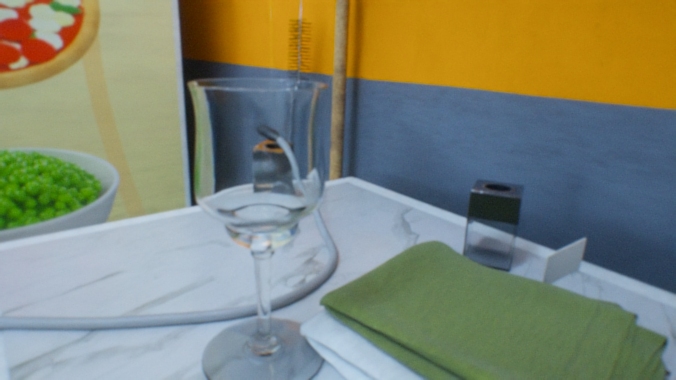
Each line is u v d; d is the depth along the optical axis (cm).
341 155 77.4
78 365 26.7
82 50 88.5
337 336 27.5
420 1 63.7
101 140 94.6
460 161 62.5
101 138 94.5
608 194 48.0
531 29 51.8
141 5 92.9
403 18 66.6
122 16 91.2
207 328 30.6
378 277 32.0
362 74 75.6
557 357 24.8
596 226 49.5
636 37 43.7
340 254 42.2
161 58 97.9
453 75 61.2
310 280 35.8
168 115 101.8
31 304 32.7
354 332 28.1
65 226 94.5
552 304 30.0
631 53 44.3
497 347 25.5
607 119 46.9
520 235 57.0
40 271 37.4
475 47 57.9
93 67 90.3
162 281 36.5
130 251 41.5
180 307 33.0
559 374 23.5
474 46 58.0
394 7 67.7
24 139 86.3
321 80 84.9
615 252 48.3
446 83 62.3
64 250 41.3
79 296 34.0
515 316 28.6
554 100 51.0
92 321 29.8
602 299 35.8
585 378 23.3
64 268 38.0
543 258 42.7
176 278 37.0
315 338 27.9
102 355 27.7
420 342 25.0
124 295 34.3
